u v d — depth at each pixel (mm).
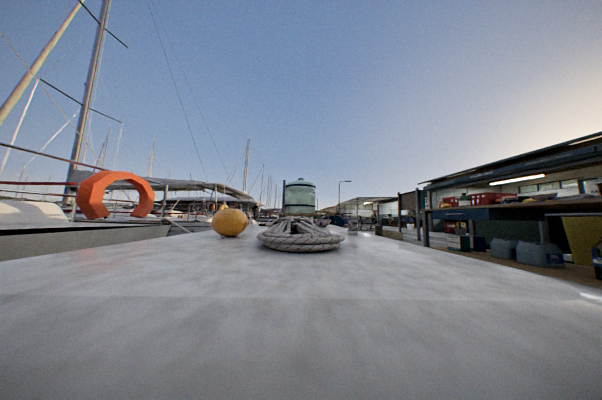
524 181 5637
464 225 5746
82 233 1014
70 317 71
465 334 67
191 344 60
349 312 78
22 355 55
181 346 59
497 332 69
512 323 74
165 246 220
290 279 113
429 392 51
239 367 54
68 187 5423
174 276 114
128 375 51
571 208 1062
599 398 51
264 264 147
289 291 95
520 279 122
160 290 93
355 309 80
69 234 955
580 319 77
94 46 5997
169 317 72
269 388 50
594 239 1275
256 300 85
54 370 52
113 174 1113
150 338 62
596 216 1160
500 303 87
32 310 75
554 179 4974
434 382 52
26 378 50
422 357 57
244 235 361
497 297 93
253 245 241
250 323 70
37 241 842
